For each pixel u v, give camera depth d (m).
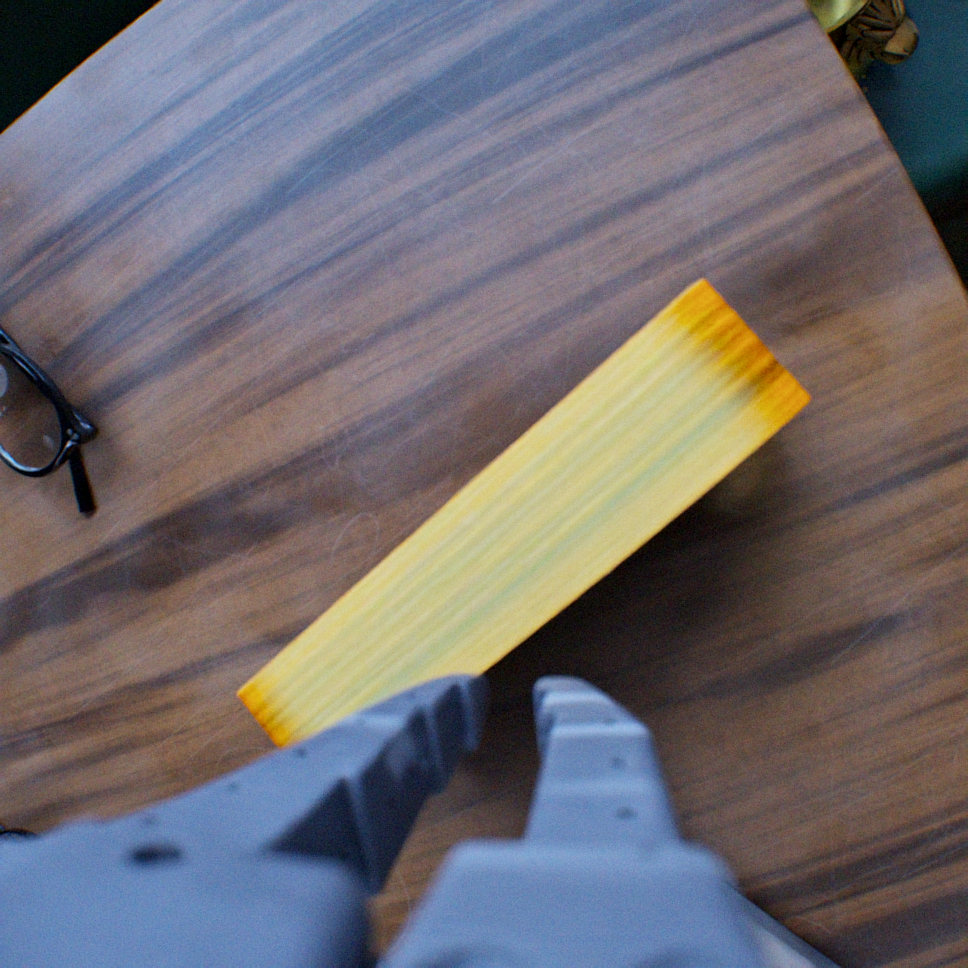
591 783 0.070
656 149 0.195
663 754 0.202
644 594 0.202
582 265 0.202
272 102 0.224
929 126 0.425
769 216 0.188
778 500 0.191
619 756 0.075
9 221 0.257
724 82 0.189
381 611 0.154
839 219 0.183
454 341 0.212
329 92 0.219
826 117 0.182
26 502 0.259
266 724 0.164
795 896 0.194
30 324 0.255
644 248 0.197
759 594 0.194
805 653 0.191
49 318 0.252
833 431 0.187
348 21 0.216
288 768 0.077
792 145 0.185
